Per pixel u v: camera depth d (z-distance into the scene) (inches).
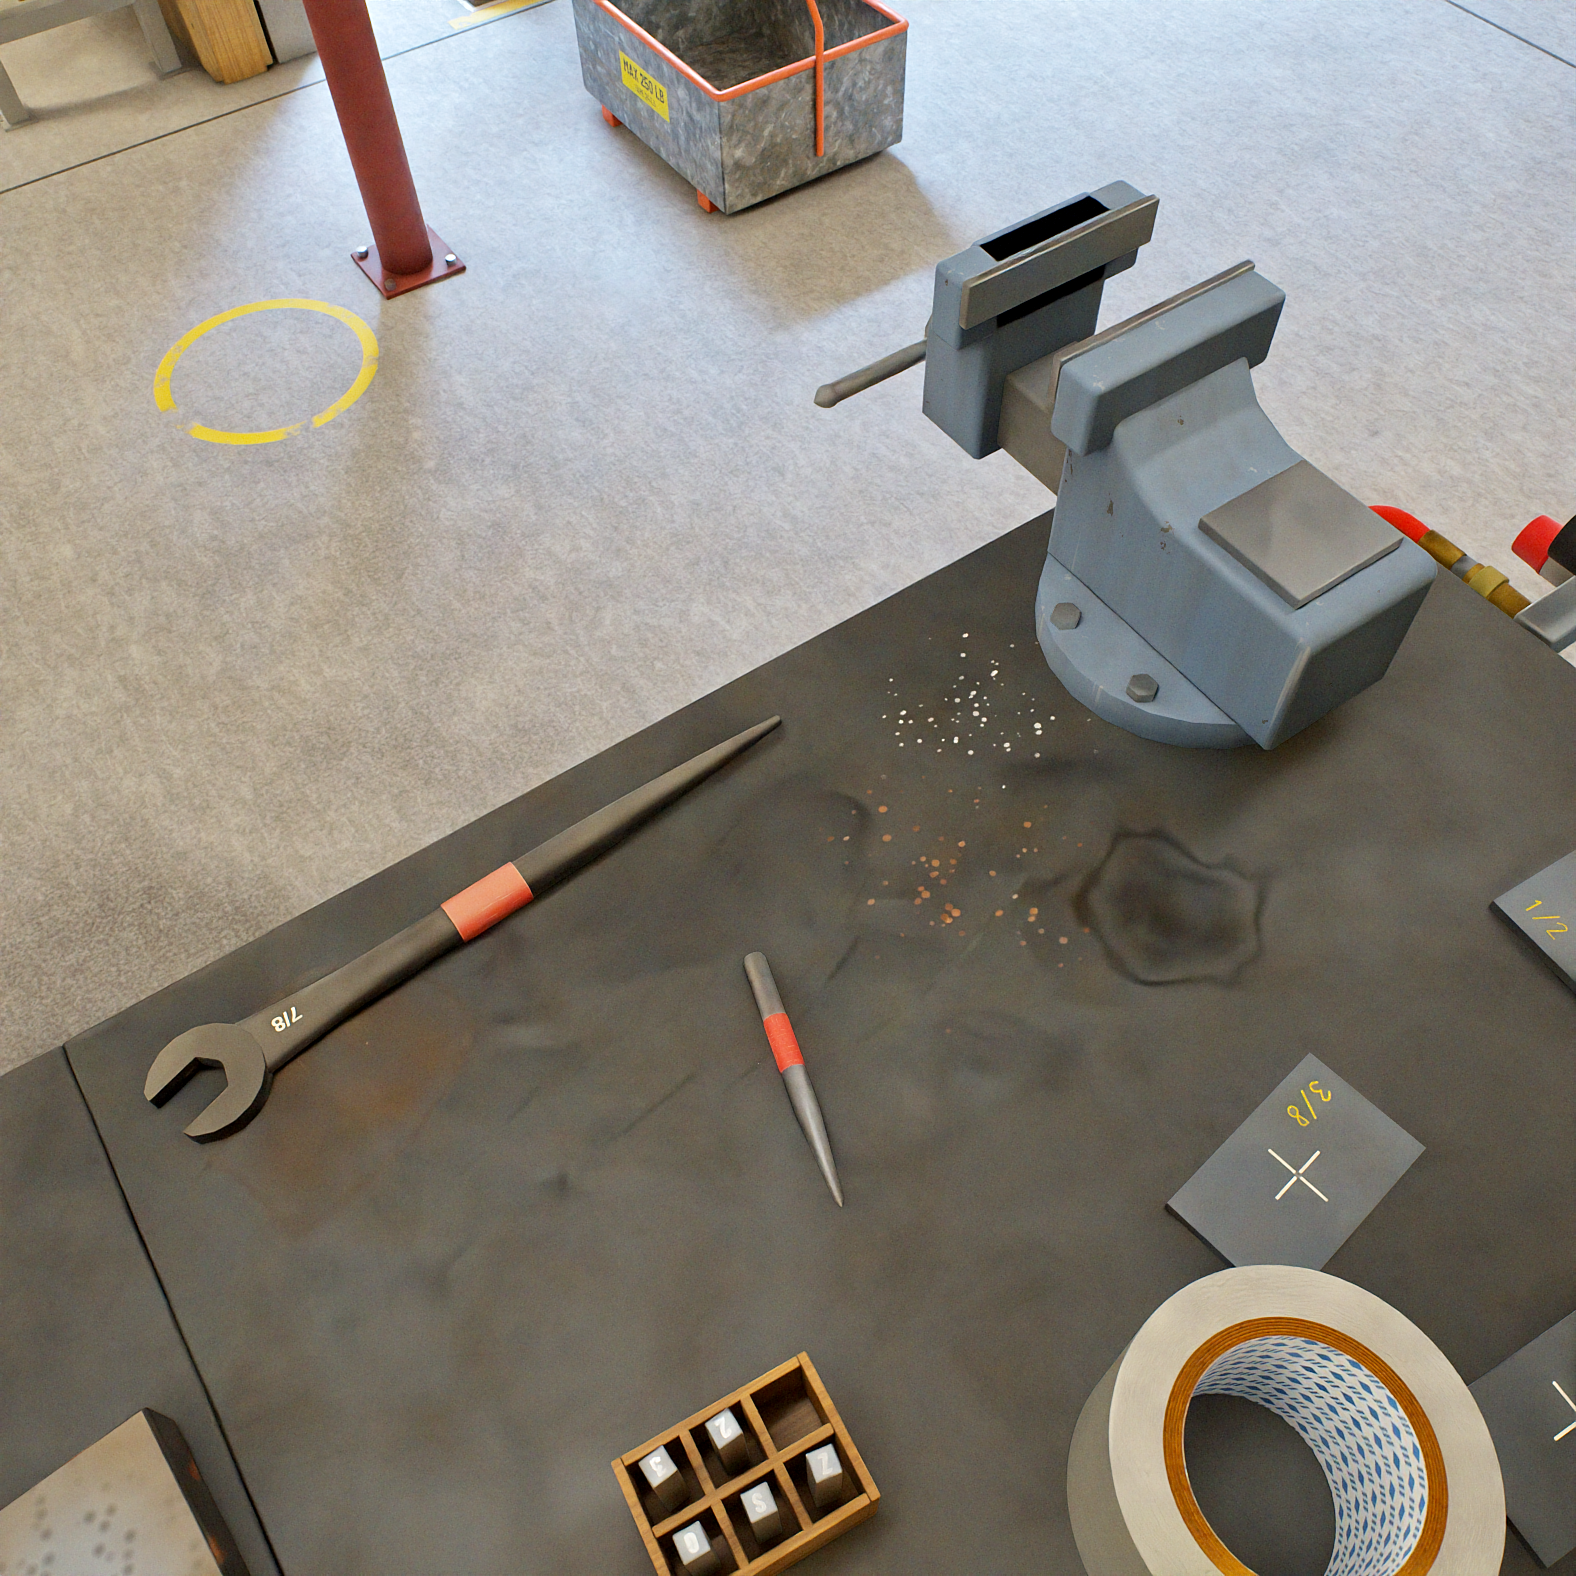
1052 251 27.57
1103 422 26.08
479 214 98.23
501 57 109.96
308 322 91.87
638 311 91.76
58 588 78.94
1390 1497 18.65
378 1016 25.60
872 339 89.64
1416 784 27.97
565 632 76.27
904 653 30.17
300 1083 24.90
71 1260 23.22
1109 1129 24.09
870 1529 20.72
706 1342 22.26
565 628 76.43
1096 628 29.32
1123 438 26.53
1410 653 29.86
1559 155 99.38
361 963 25.56
